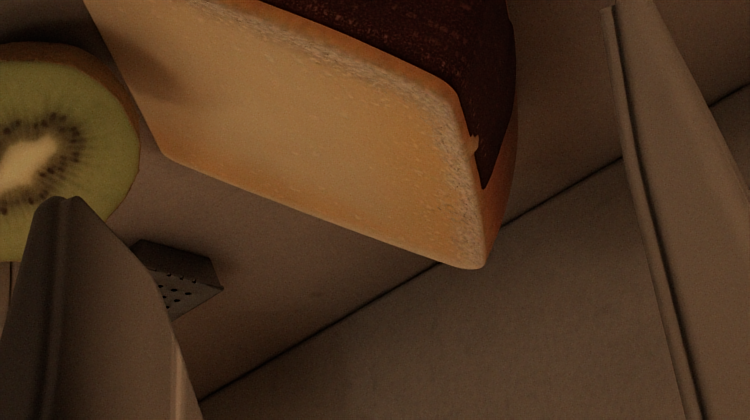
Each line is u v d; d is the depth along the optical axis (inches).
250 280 25.17
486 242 20.26
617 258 22.32
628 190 22.44
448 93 17.67
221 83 19.47
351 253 24.64
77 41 19.96
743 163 21.12
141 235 23.87
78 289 5.22
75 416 5.01
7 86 18.95
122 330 5.38
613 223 22.51
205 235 23.97
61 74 18.90
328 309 26.09
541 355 22.94
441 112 17.82
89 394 5.10
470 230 19.95
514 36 20.35
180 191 22.93
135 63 20.00
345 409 25.69
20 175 19.41
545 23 20.16
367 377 25.48
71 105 19.08
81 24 19.69
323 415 26.04
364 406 25.38
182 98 20.27
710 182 4.42
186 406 5.60
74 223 5.32
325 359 26.30
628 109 4.68
